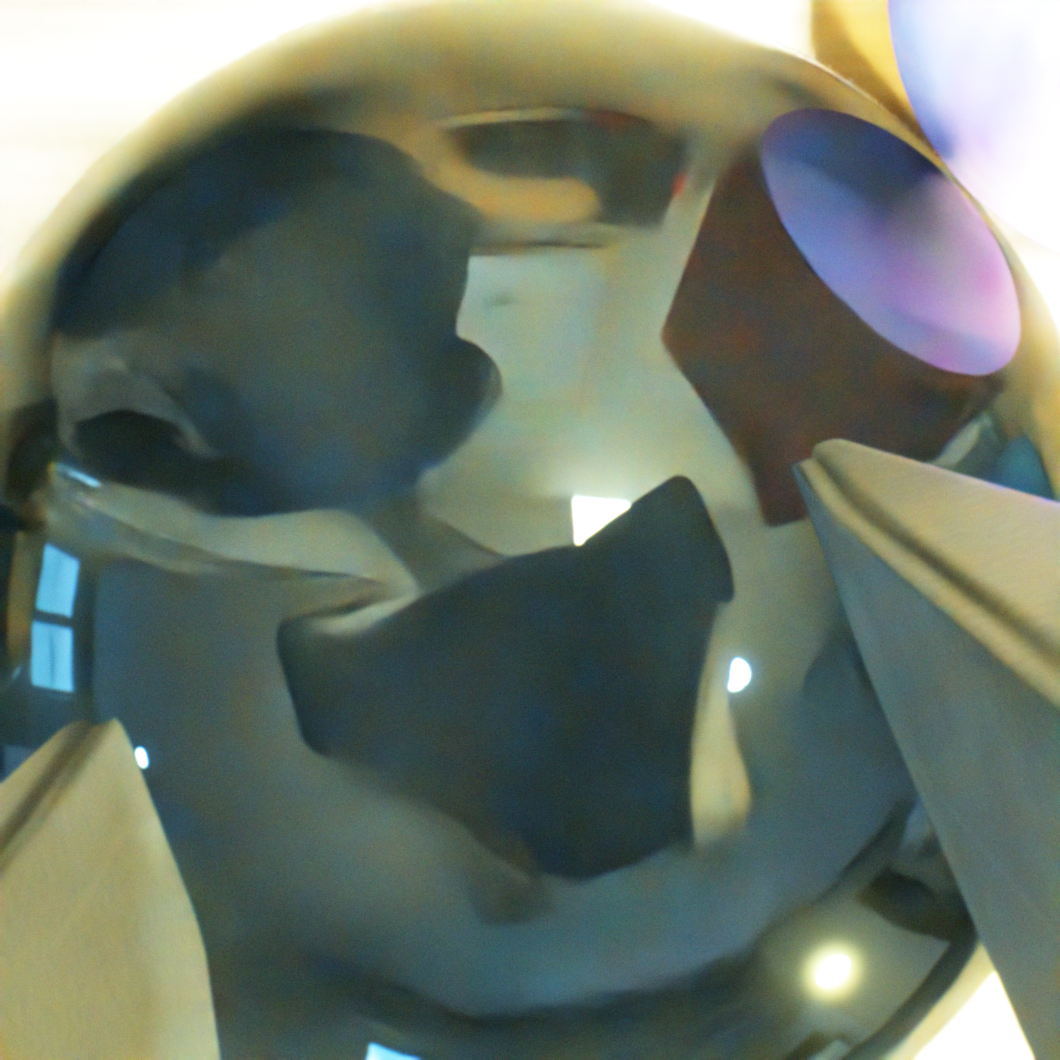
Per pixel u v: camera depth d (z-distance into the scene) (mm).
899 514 82
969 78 126
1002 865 77
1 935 78
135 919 92
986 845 79
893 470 90
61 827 87
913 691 83
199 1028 95
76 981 83
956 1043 158
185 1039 93
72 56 149
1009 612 66
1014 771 68
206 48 149
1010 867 76
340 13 148
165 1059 89
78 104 149
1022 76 123
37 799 88
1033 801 66
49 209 150
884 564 79
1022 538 73
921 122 135
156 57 149
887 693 94
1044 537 72
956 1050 158
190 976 97
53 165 149
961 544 75
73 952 84
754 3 152
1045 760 62
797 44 152
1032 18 121
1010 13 122
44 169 149
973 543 74
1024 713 63
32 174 149
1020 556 71
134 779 99
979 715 70
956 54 126
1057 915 70
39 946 81
